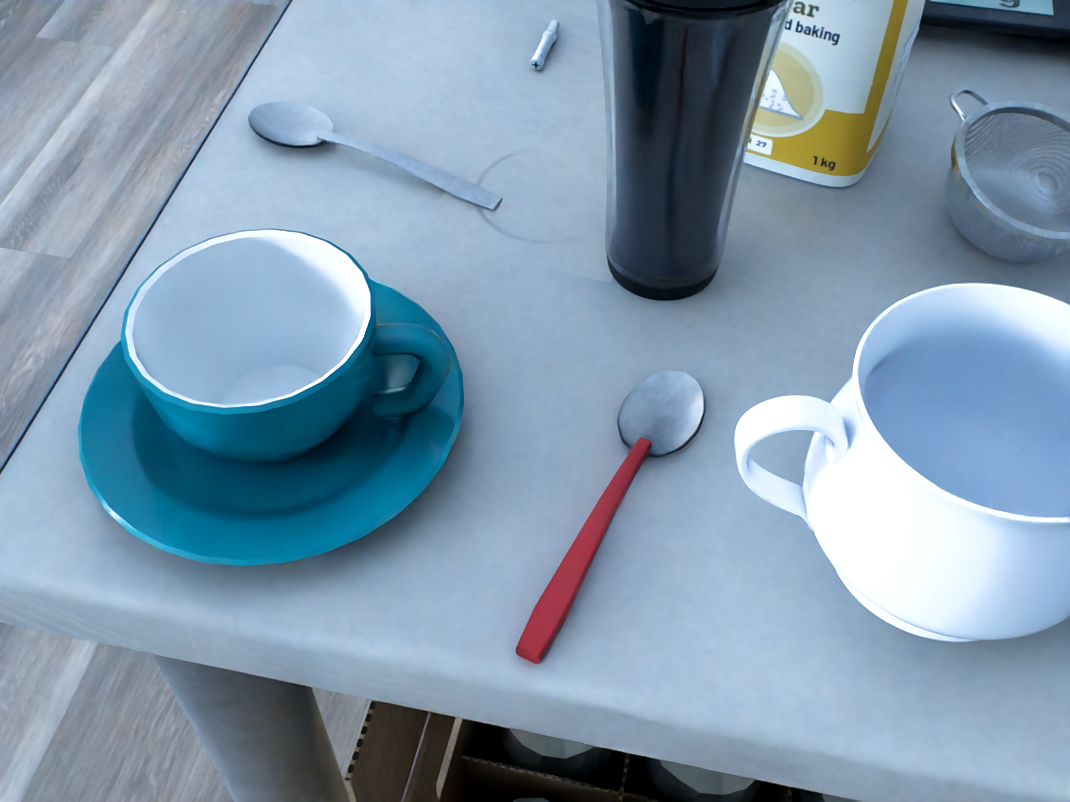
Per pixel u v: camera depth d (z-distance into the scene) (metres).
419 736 0.754
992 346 0.385
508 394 0.452
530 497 0.421
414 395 0.419
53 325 1.713
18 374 1.654
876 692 0.373
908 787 0.370
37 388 1.637
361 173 0.534
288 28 0.607
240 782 0.593
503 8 0.618
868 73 0.476
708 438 0.438
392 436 0.428
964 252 0.500
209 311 0.433
